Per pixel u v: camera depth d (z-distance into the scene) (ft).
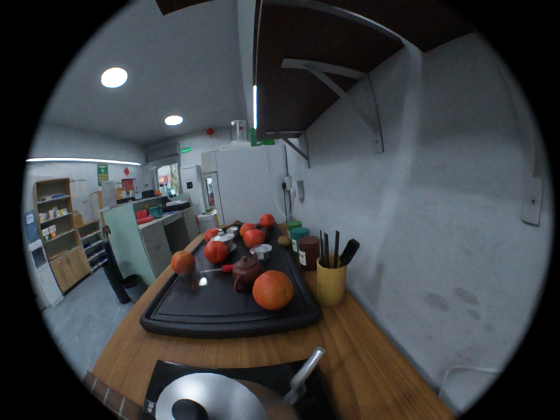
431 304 0.453
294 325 0.802
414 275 0.588
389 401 0.236
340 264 0.986
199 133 11.845
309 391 0.390
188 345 0.637
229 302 1.008
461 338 0.225
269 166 3.252
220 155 2.992
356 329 0.749
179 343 0.632
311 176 1.959
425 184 0.503
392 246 0.756
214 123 10.983
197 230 8.311
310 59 0.537
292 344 0.715
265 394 0.244
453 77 0.187
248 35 1.994
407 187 0.611
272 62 0.551
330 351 0.633
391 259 0.765
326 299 0.990
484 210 0.240
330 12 0.218
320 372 0.511
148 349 0.489
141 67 2.359
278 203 3.458
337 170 1.284
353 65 0.553
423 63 0.271
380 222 0.847
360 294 1.103
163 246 4.668
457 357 0.190
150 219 4.407
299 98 0.994
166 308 0.849
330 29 0.313
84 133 2.883
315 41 0.399
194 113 8.291
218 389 0.190
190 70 4.061
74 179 3.073
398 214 0.695
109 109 3.256
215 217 8.933
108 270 2.613
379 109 0.650
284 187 3.202
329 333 0.763
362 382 0.397
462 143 0.282
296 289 1.133
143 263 3.627
